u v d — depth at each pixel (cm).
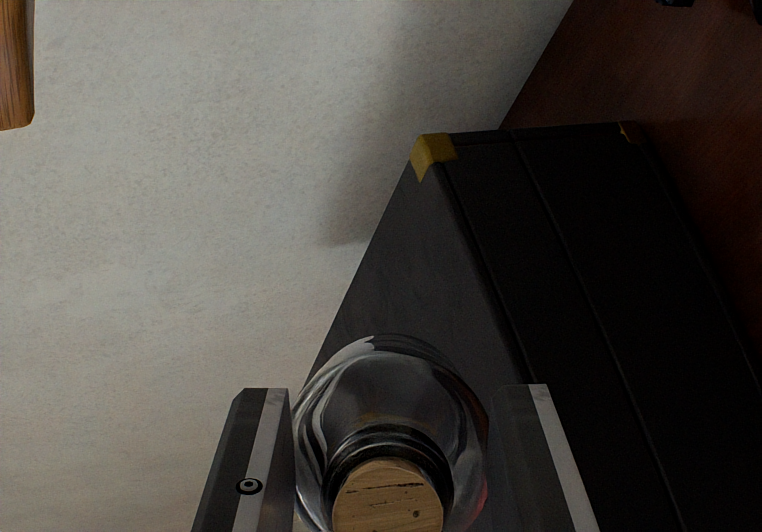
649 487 38.4
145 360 91.9
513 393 12.5
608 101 55.4
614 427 39.7
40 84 47.2
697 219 48.9
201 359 97.1
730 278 46.9
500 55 61.7
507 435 11.5
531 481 10.2
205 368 100.2
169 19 46.8
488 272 42.5
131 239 67.9
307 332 100.2
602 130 50.7
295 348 103.9
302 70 55.9
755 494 40.0
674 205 49.2
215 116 57.2
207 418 118.5
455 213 43.7
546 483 10.1
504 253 43.2
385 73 59.3
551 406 12.0
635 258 45.8
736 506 39.2
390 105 63.2
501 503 11.4
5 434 99.0
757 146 42.9
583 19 56.1
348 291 61.5
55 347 81.1
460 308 44.3
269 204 70.6
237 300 85.7
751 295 45.3
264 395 12.4
